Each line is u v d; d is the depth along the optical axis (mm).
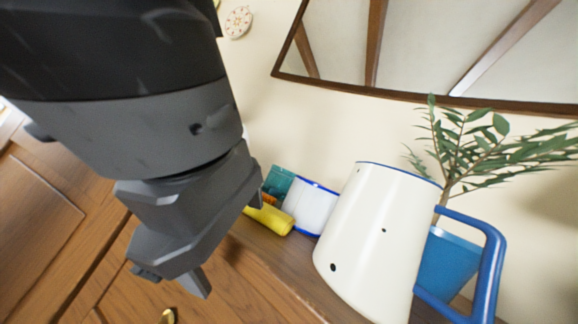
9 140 525
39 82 75
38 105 81
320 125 731
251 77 929
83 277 337
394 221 220
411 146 599
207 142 105
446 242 334
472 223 213
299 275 220
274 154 783
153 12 77
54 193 423
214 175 134
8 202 464
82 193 401
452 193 543
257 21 987
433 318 294
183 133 95
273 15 952
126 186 125
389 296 212
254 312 219
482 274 202
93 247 342
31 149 483
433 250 340
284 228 295
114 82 77
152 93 83
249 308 222
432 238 341
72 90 76
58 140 96
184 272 136
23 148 510
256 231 278
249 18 977
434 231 339
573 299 462
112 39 72
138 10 75
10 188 475
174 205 113
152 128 88
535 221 491
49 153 458
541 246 483
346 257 227
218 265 249
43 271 376
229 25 1025
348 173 650
